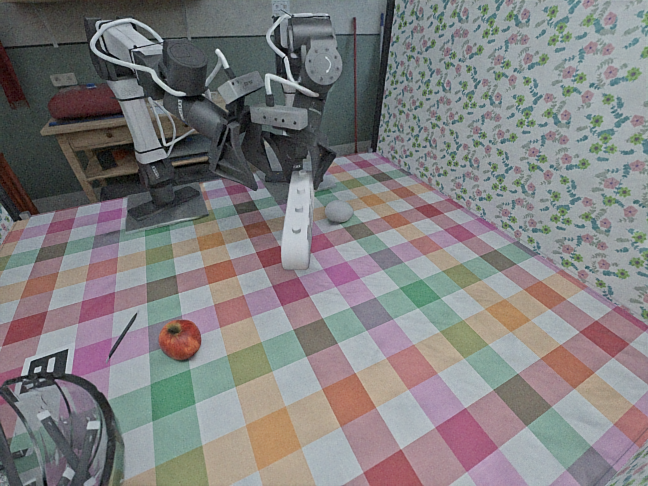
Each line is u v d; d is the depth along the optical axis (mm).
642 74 487
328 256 724
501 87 715
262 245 753
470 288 647
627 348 530
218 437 413
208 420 430
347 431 422
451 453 401
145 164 750
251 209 886
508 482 374
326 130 3065
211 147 500
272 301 610
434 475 381
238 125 458
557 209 674
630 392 465
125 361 499
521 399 459
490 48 712
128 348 519
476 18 722
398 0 926
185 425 424
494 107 745
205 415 435
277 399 456
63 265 682
